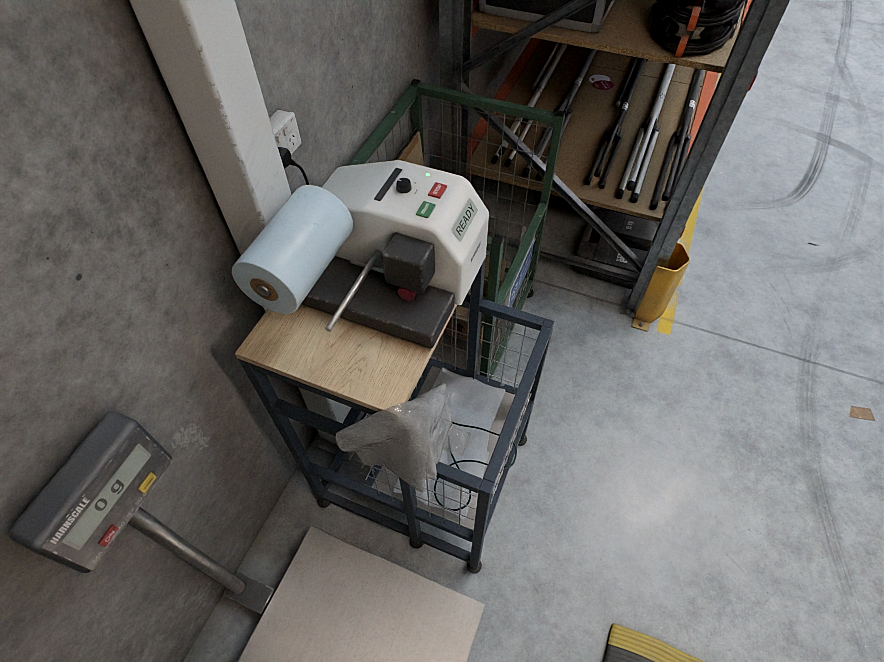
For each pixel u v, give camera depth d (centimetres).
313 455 187.0
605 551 167.6
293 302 93.0
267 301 96.5
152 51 81.4
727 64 145.1
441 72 170.9
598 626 156.2
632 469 182.1
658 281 197.0
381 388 102.4
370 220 102.2
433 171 106.3
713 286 225.4
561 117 159.0
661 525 171.7
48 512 84.8
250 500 160.6
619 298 222.7
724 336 211.3
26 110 70.3
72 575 103.4
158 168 92.5
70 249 82.1
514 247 219.3
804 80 307.6
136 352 100.8
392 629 150.4
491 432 151.3
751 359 205.3
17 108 69.2
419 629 150.3
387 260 99.3
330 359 106.2
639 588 161.6
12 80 67.7
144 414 107.9
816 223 244.6
